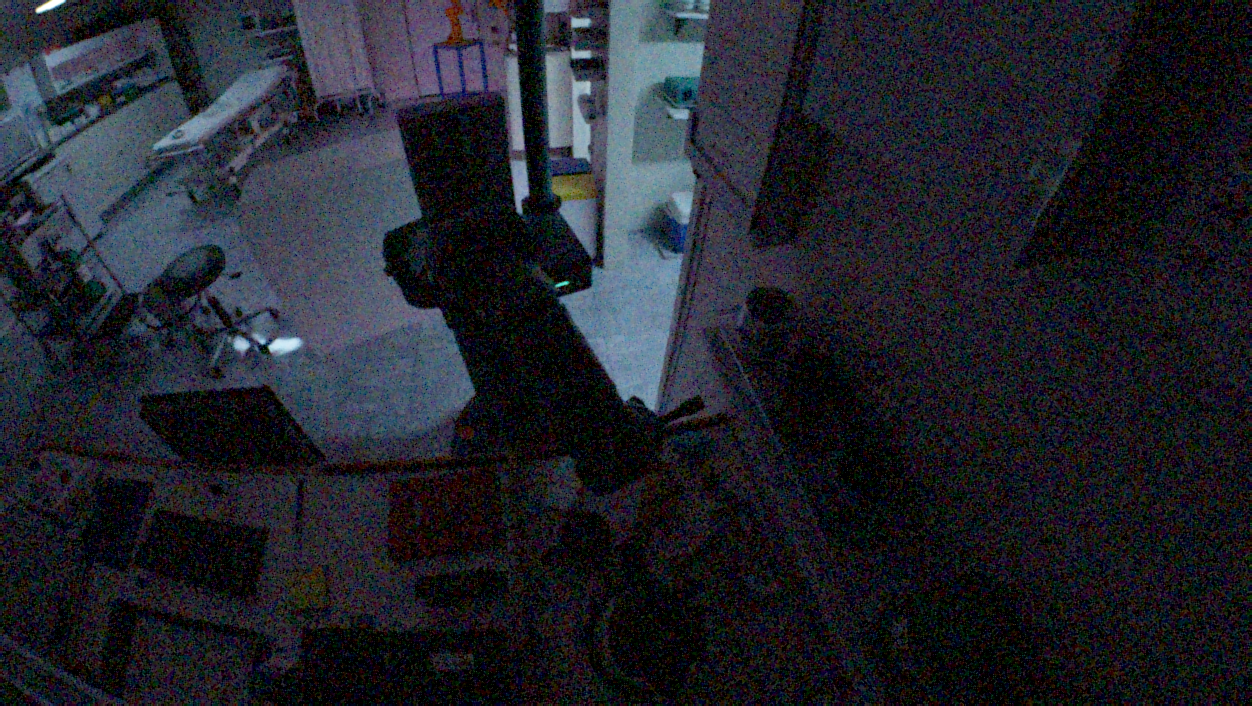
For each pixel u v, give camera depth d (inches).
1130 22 4.11
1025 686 6.30
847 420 18.16
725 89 22.55
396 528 23.49
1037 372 8.98
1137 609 4.07
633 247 99.02
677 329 43.76
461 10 153.35
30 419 38.34
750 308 22.47
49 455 17.75
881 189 15.38
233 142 117.94
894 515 12.06
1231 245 3.64
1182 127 4.66
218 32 144.27
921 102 9.80
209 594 16.49
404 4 165.30
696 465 29.39
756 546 24.10
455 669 15.01
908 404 14.33
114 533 16.36
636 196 98.40
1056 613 6.46
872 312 16.43
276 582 18.82
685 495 27.44
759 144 19.76
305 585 19.01
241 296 77.57
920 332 13.79
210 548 18.69
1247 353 3.11
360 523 23.64
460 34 157.34
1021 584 8.04
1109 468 6.28
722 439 31.20
